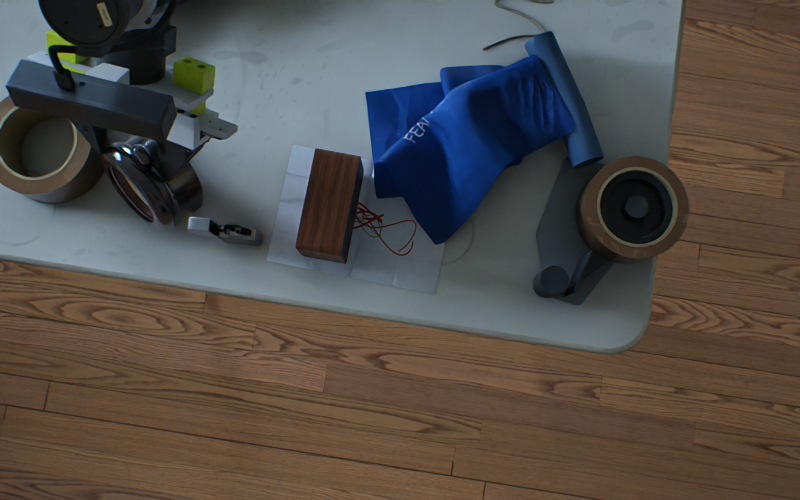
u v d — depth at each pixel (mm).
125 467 1525
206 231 768
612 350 826
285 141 853
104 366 1551
